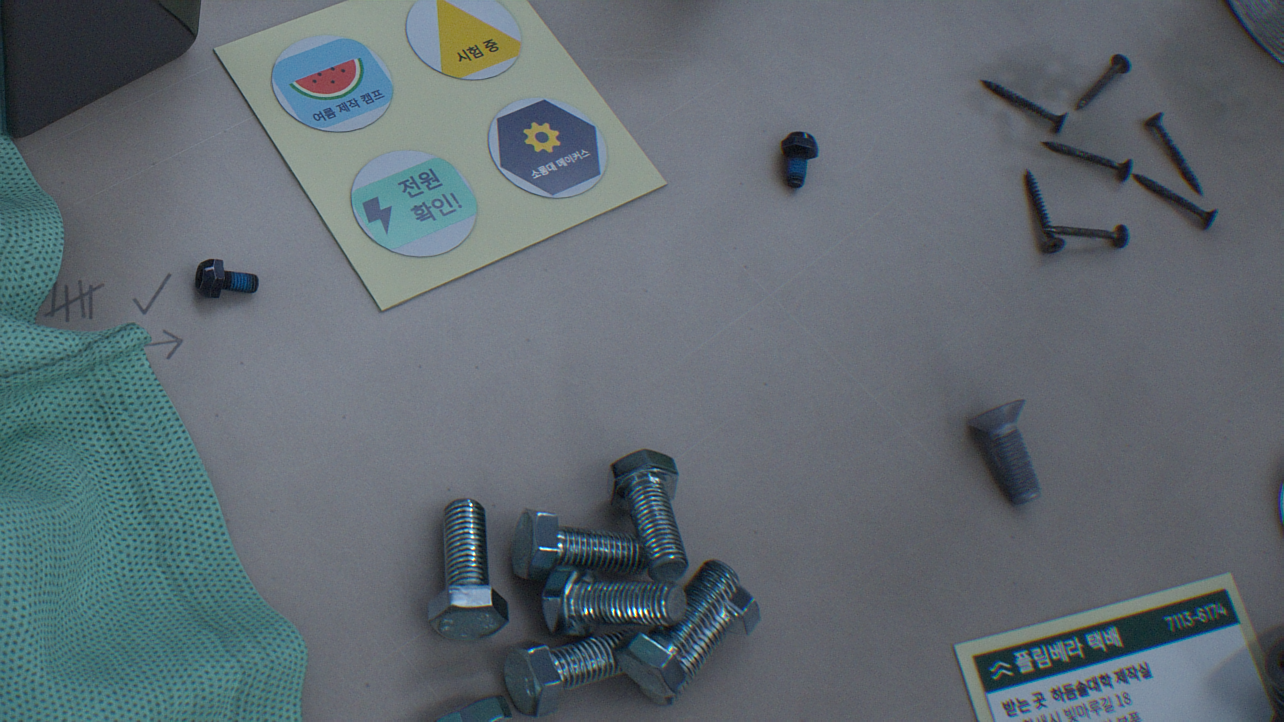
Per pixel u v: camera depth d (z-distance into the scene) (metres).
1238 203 0.544
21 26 0.493
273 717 0.427
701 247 0.525
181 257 0.516
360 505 0.470
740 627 0.438
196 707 0.412
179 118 0.547
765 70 0.570
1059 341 0.508
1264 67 0.584
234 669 0.418
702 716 0.435
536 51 0.568
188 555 0.458
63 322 0.501
